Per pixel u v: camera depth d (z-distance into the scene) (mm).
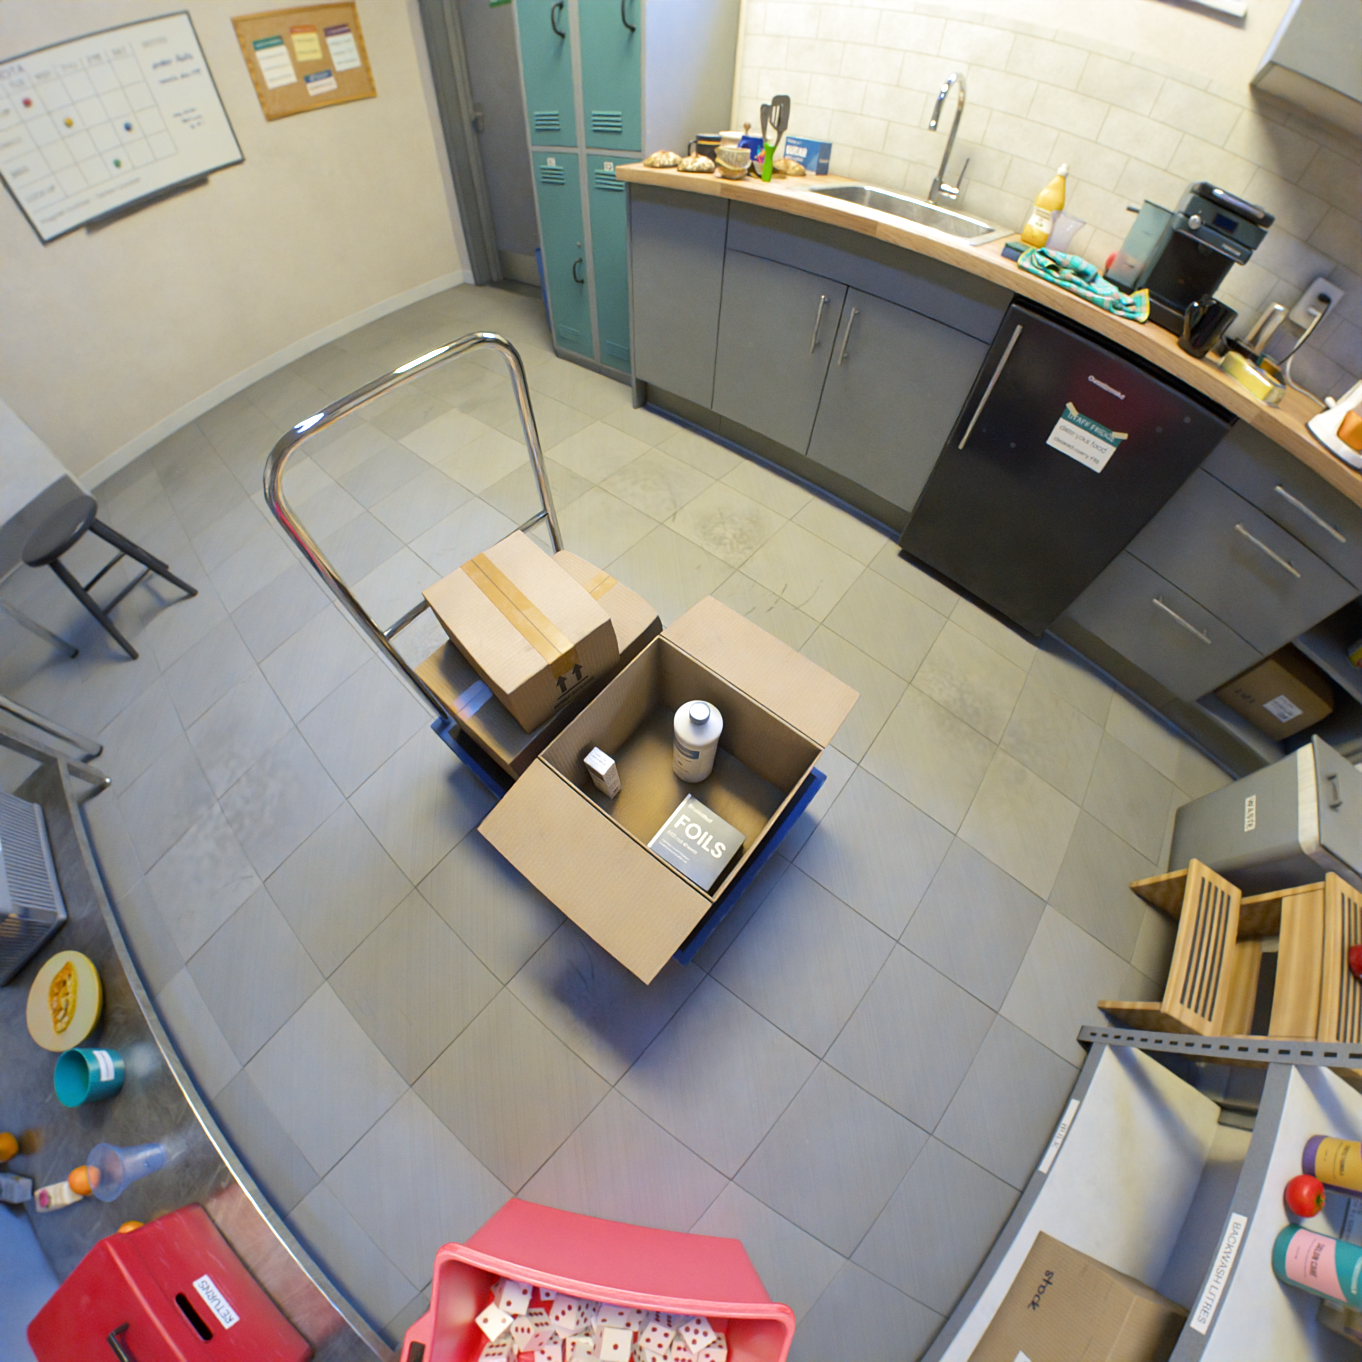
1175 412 768
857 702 1304
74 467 1595
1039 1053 871
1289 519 732
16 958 596
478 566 769
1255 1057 486
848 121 1111
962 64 832
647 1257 594
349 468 1725
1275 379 699
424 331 2370
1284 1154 363
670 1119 815
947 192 1073
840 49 954
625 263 1552
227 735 1149
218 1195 507
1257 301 788
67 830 784
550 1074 845
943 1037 900
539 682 699
